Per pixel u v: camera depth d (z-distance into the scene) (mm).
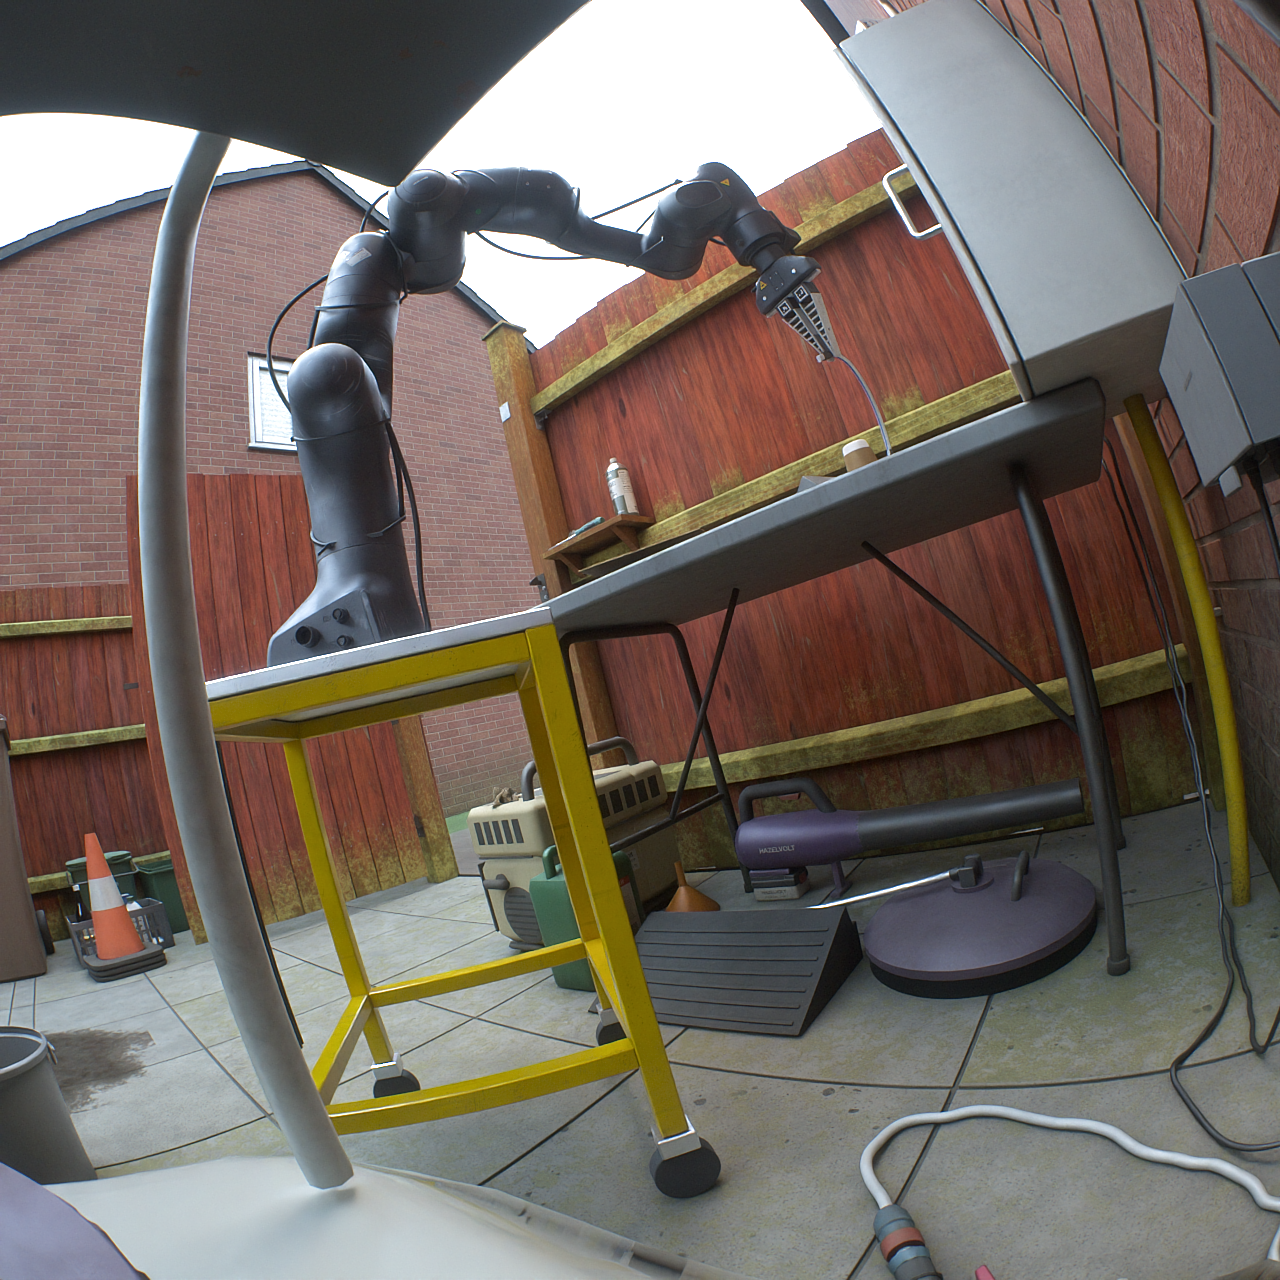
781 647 1689
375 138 125
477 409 7212
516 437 2104
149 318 124
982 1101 539
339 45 94
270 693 528
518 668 830
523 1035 1016
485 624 580
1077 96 439
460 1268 80
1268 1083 307
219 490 2283
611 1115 719
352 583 688
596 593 1099
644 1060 541
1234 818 654
